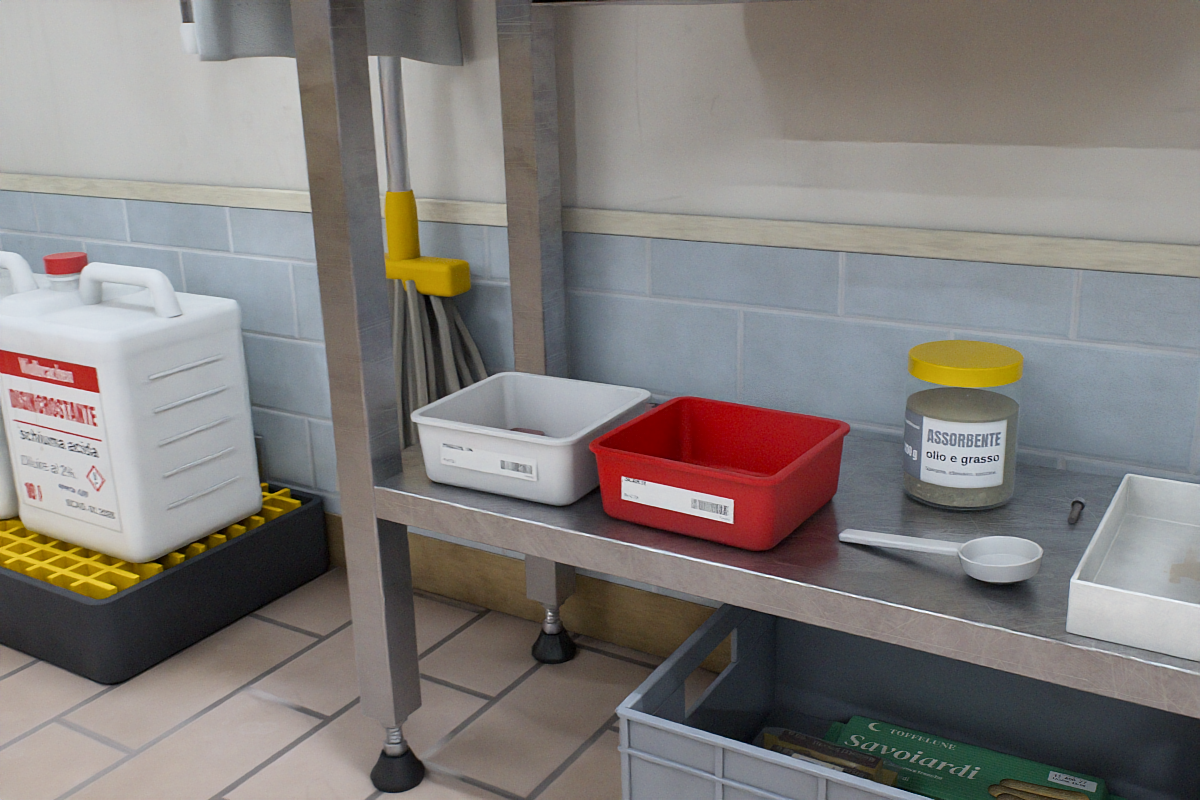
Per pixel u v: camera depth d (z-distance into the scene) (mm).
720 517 841
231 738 1171
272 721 1198
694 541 863
